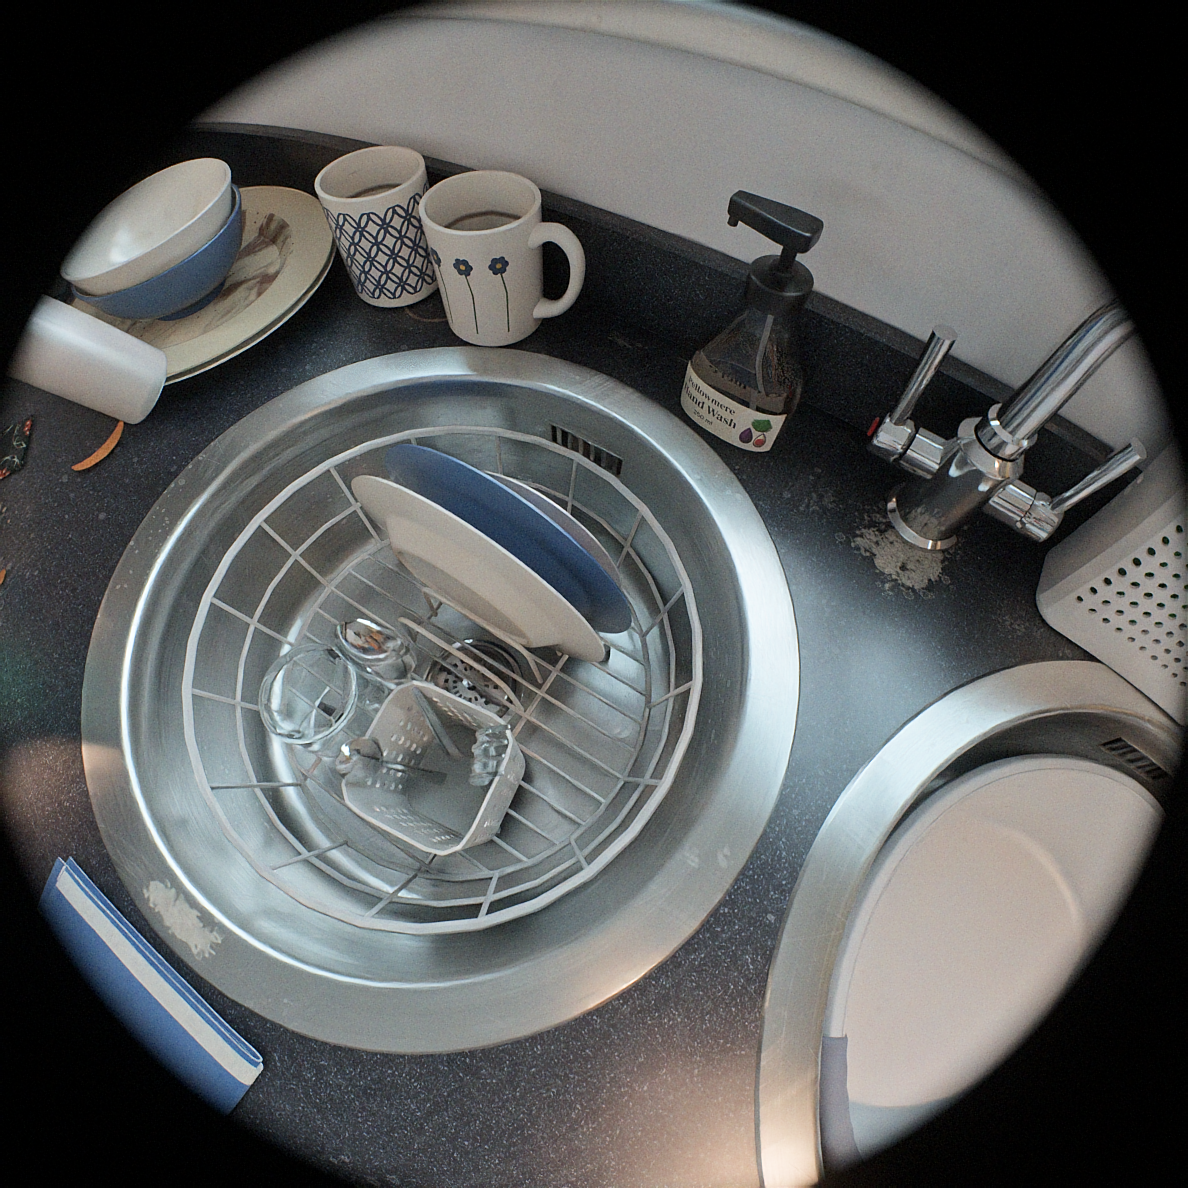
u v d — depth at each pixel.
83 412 0.388
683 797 0.334
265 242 0.446
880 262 0.292
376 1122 0.219
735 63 0.220
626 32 0.228
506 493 0.277
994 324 0.280
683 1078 0.230
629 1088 0.228
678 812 0.320
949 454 0.286
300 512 0.437
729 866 0.266
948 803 0.309
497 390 0.400
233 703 0.373
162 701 0.329
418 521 0.297
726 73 0.249
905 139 0.230
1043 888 0.396
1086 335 0.195
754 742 0.291
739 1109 0.223
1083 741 0.343
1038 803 0.368
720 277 0.341
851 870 0.265
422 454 0.297
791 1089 0.225
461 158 0.384
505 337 0.395
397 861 0.412
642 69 0.269
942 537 0.328
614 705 0.431
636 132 0.304
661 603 0.412
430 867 0.384
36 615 0.318
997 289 0.264
